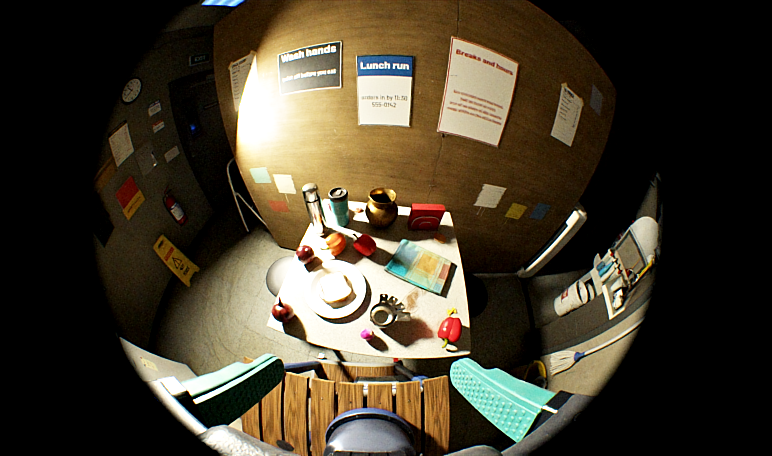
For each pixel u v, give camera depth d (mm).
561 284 1069
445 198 832
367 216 707
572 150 424
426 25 300
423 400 222
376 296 533
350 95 546
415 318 474
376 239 716
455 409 490
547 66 226
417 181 790
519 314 975
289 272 575
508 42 243
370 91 528
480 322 1002
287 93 539
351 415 169
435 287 542
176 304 717
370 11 278
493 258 1150
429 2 214
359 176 817
